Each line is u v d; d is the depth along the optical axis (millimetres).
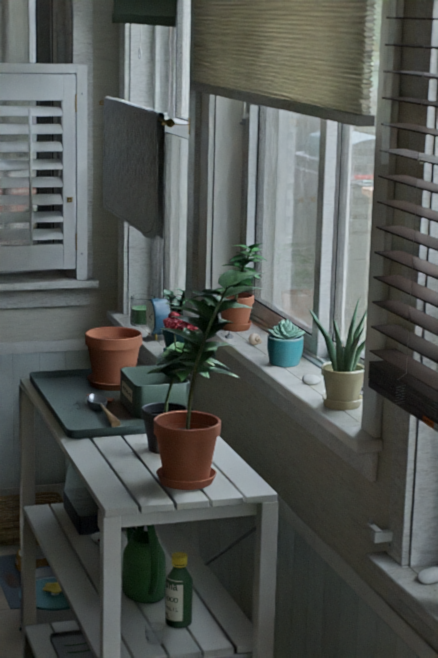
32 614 3555
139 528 2982
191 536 3880
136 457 2849
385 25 2450
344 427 2649
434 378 2225
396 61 2428
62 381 3395
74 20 4344
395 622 2564
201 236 3596
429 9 2283
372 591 2660
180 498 2617
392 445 2548
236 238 3573
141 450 2894
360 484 2702
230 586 3549
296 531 3051
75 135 4399
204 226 3566
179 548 3230
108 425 3048
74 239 4476
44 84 4332
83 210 4463
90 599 2942
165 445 2654
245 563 3420
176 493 2643
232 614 2885
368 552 2680
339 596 2831
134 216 3959
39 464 4663
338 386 2750
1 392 4564
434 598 2364
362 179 7181
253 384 3256
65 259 4482
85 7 4345
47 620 3758
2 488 4642
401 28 2416
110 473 2747
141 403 3085
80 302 4564
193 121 3615
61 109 4388
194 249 3684
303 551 3021
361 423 2642
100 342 3287
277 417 3147
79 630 3498
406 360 2336
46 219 4427
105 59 4418
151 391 3084
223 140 3501
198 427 2742
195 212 3661
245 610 3438
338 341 2737
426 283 2379
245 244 3561
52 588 3821
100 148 4480
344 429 2637
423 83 2318
